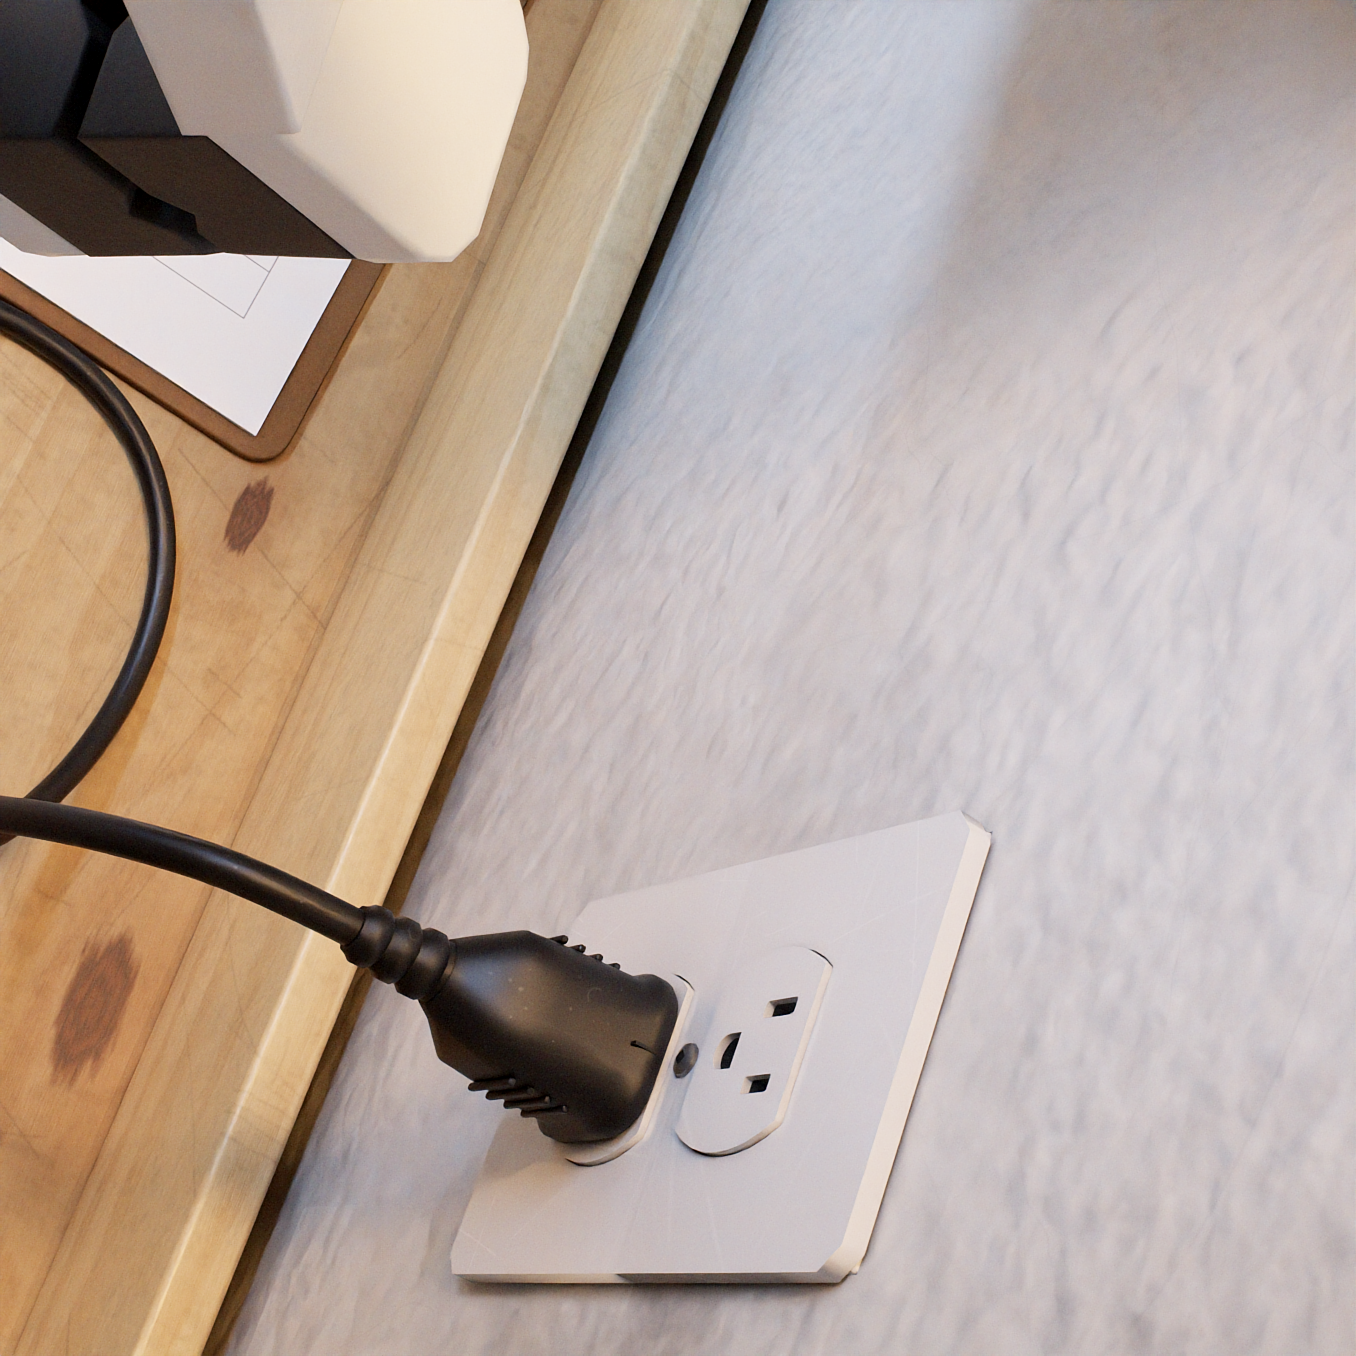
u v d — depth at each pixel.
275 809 0.597
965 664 0.410
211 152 0.134
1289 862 0.319
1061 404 0.427
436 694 0.565
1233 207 0.412
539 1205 0.427
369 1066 0.530
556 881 0.499
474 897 0.529
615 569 0.556
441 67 0.141
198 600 0.621
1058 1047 0.339
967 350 0.467
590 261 0.611
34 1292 0.566
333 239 0.142
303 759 0.598
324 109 0.132
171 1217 0.520
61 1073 0.580
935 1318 0.331
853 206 0.547
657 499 0.556
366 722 0.574
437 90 0.141
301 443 0.645
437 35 0.140
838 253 0.541
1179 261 0.418
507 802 0.540
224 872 0.398
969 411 0.454
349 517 0.648
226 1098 0.528
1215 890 0.328
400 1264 0.471
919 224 0.513
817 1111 0.371
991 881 0.373
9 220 0.152
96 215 0.148
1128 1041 0.328
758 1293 0.369
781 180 0.592
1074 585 0.395
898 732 0.417
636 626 0.530
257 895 0.398
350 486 0.650
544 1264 0.415
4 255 0.607
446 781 0.576
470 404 0.630
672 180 0.628
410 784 0.557
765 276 0.569
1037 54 0.507
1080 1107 0.329
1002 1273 0.325
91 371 0.611
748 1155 0.380
